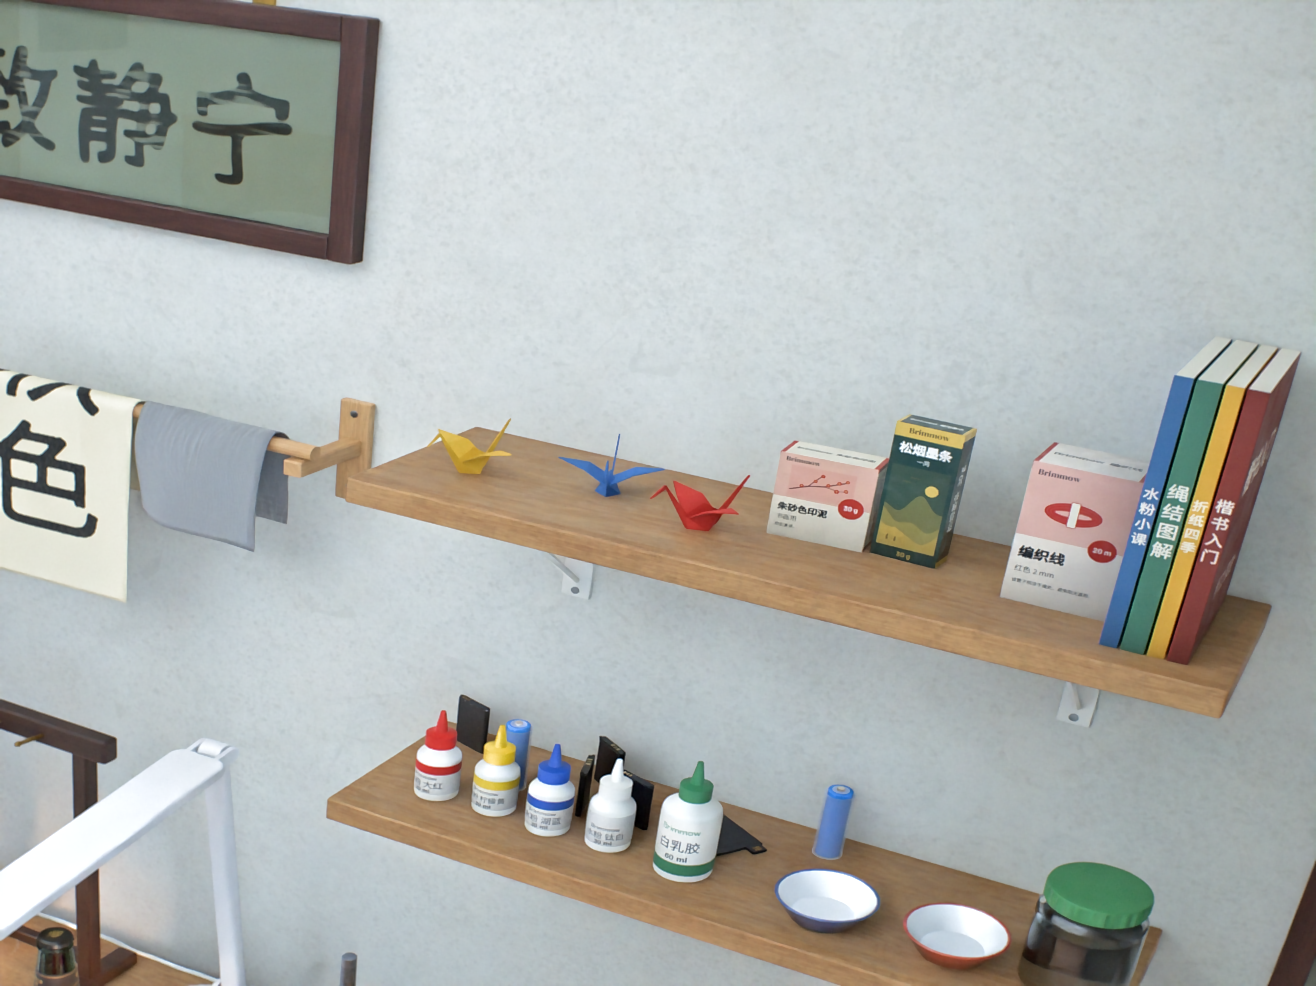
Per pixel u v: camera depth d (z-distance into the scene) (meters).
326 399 1.408
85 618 1.614
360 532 1.441
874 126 1.143
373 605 1.463
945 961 1.173
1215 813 1.210
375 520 1.430
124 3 1.336
